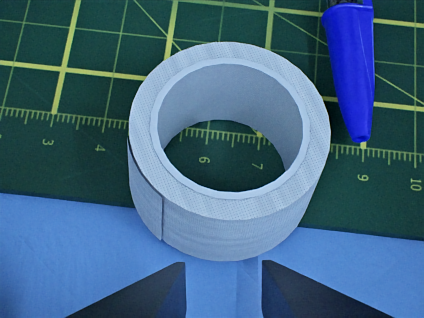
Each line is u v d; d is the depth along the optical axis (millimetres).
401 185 200
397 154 203
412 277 193
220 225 170
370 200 198
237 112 201
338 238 197
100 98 208
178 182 170
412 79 213
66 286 190
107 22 218
